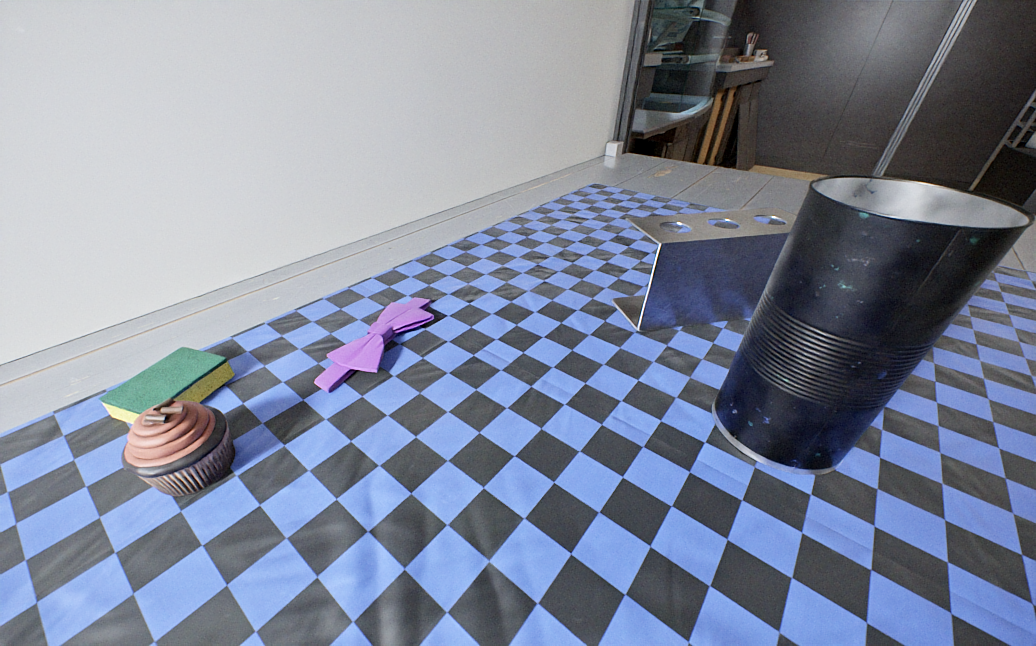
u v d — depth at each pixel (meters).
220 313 0.503
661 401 0.382
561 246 0.675
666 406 0.377
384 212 0.710
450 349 0.445
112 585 0.250
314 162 0.586
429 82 0.681
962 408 0.378
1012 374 0.418
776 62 4.000
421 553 0.267
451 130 0.755
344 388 0.394
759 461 0.326
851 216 0.229
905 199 0.277
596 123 1.138
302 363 0.424
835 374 0.265
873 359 0.251
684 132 2.362
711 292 0.461
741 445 0.334
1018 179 1.448
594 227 0.746
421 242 0.687
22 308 0.417
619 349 0.447
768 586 0.252
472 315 0.501
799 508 0.295
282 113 0.531
